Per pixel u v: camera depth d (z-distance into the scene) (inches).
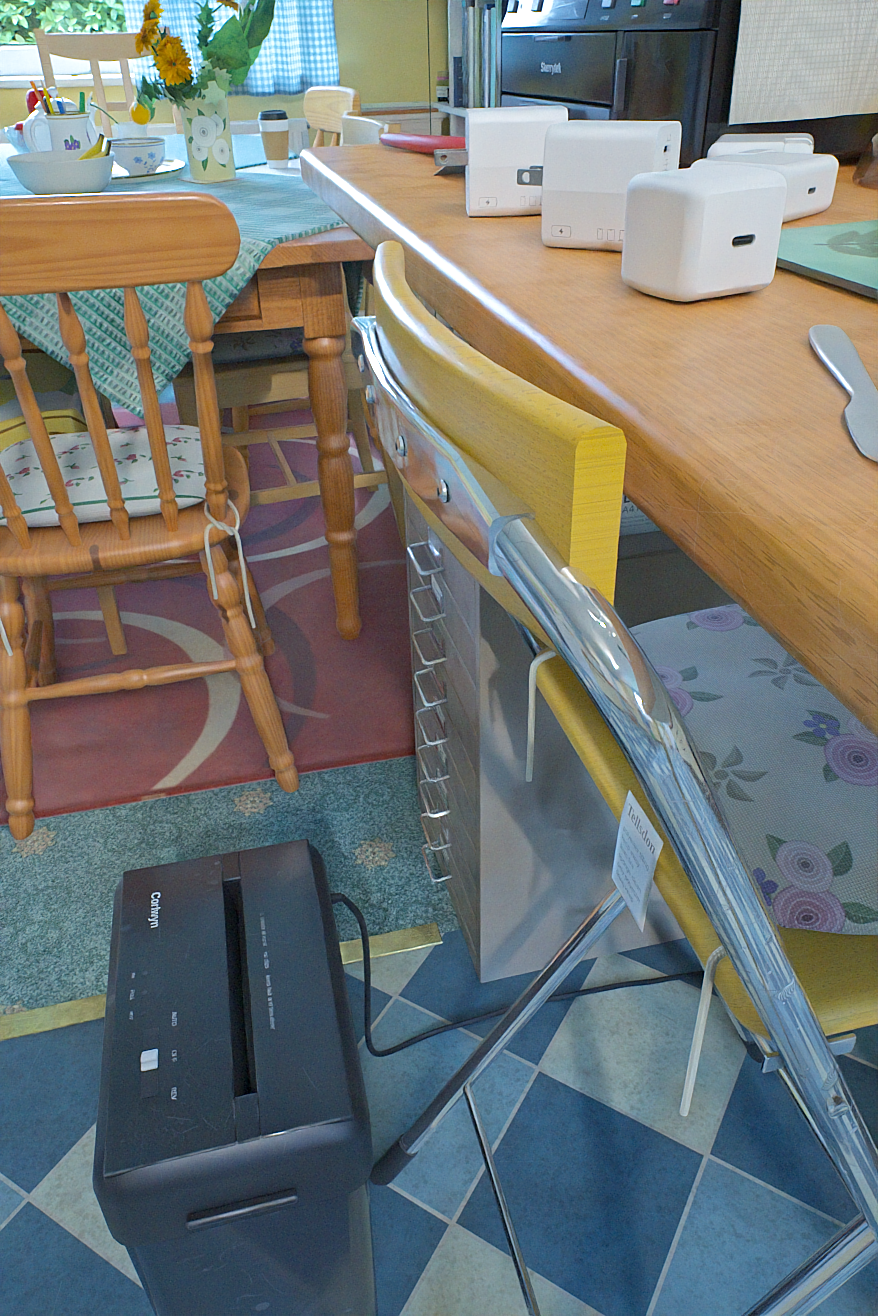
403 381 16.19
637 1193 39.93
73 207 40.09
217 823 59.08
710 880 13.19
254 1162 27.19
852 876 18.99
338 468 67.69
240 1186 27.45
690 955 49.85
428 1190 40.23
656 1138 41.83
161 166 86.36
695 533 12.47
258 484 102.68
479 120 26.21
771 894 19.06
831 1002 18.03
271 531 92.91
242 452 103.92
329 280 60.78
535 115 26.21
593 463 11.31
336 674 71.91
